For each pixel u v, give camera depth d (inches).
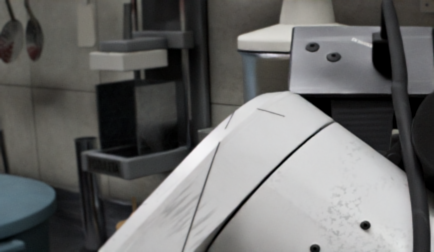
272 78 24.35
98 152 52.11
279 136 9.44
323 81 14.58
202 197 9.20
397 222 9.34
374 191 9.47
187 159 9.43
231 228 9.33
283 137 9.45
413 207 9.30
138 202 59.94
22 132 67.96
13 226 37.99
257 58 24.50
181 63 52.74
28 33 58.86
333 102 14.56
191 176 9.24
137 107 49.15
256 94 24.89
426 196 9.38
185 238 9.14
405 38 15.08
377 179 9.61
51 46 62.52
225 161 9.25
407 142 9.67
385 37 14.11
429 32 15.15
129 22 49.69
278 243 9.23
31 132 67.03
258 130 9.40
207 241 9.42
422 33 15.14
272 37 24.03
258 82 24.71
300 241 9.19
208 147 9.35
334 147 9.65
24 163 68.87
